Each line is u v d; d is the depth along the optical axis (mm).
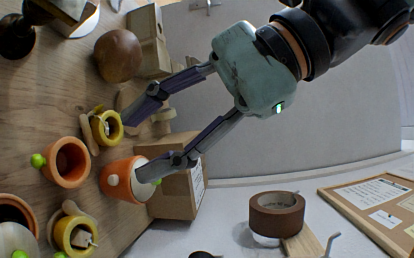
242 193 526
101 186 211
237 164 670
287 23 67
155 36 300
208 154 690
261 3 613
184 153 98
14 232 53
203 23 667
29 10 57
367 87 539
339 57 72
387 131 521
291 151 628
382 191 266
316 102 598
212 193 558
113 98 270
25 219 73
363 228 186
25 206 74
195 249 261
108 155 246
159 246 272
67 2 71
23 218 73
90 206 189
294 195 275
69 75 172
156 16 294
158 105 124
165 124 497
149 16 292
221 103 671
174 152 99
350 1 53
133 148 320
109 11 240
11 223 55
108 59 198
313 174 543
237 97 86
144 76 365
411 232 99
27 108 113
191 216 319
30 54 109
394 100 501
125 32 209
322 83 588
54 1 60
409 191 198
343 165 560
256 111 79
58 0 63
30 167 112
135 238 273
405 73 670
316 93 596
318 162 607
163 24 701
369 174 420
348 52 69
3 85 81
